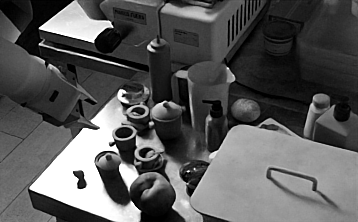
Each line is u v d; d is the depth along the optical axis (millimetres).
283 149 1171
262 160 1148
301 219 1026
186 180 1215
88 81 3006
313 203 1054
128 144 1316
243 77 1546
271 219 1029
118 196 1224
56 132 2694
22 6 965
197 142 1350
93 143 1359
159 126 1324
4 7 948
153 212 1135
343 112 1172
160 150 1304
